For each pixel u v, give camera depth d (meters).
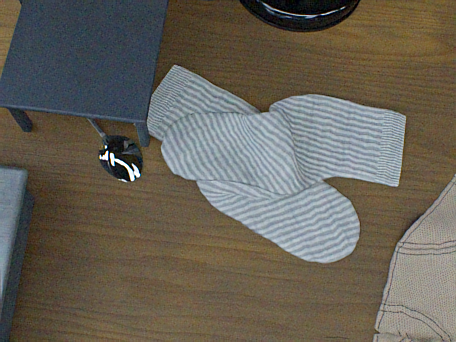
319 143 0.525
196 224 0.502
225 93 0.536
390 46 0.566
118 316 0.474
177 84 0.535
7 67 0.458
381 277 0.494
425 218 0.503
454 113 0.547
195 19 0.565
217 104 0.533
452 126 0.542
